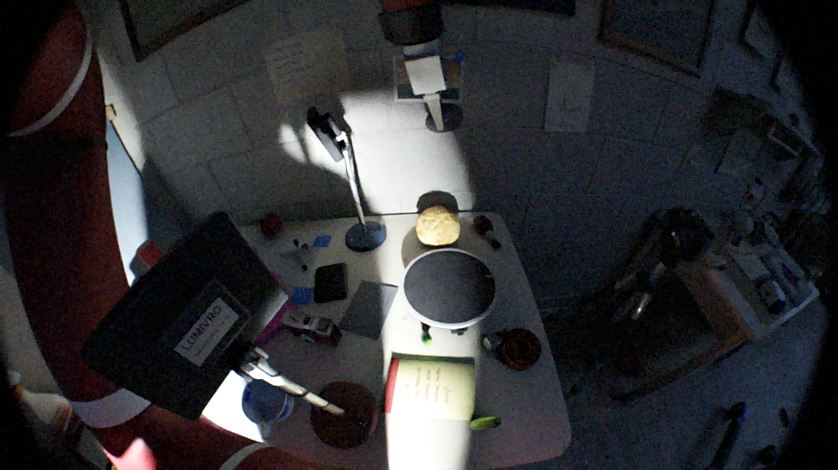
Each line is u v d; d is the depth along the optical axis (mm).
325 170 648
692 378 758
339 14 369
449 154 611
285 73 450
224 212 143
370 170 647
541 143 571
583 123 511
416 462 286
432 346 430
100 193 103
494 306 482
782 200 486
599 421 776
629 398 759
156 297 101
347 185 680
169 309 109
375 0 352
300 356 423
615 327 1101
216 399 345
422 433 319
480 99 505
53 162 61
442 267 515
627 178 615
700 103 386
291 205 729
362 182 674
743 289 366
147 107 437
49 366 56
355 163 631
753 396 502
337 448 299
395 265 585
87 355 59
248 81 452
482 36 401
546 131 546
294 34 390
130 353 83
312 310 502
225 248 145
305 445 303
